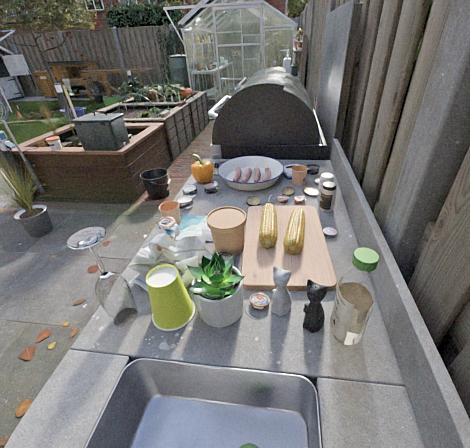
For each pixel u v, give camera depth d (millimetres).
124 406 469
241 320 540
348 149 1184
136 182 2810
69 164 2685
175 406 543
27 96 9415
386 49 769
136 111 4200
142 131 3062
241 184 964
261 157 1154
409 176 546
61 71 8126
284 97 1112
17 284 1885
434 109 463
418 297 541
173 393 550
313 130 1173
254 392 500
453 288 433
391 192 697
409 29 627
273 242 677
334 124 1154
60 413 413
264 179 1017
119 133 2531
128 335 521
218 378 485
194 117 4525
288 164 1188
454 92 415
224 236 655
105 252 2142
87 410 415
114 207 2738
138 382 508
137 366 487
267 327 525
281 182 1044
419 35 600
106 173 2692
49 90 8615
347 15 974
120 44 8148
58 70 8119
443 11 489
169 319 514
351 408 405
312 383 437
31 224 2258
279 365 463
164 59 8224
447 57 430
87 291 1809
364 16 1011
